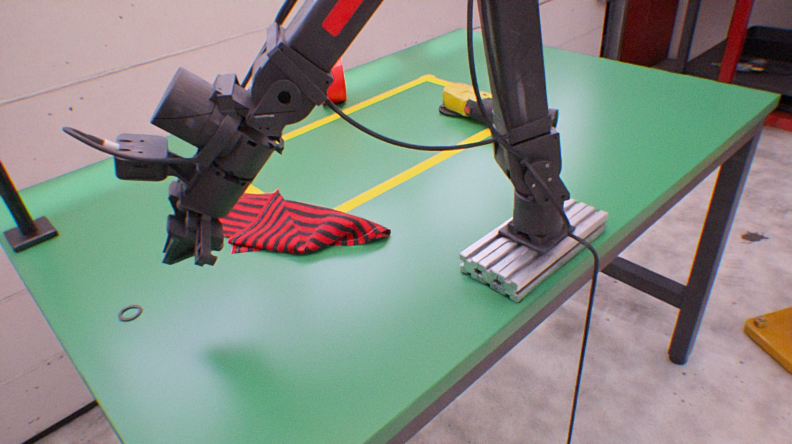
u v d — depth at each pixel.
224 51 1.389
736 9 2.273
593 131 1.011
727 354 1.501
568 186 0.866
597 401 1.410
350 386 0.580
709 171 0.984
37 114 1.164
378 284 0.709
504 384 1.473
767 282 1.715
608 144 0.967
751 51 2.739
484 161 0.950
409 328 0.642
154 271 0.765
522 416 1.390
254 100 0.528
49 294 0.741
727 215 1.206
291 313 0.677
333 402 0.565
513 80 0.572
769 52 2.684
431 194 0.876
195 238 0.586
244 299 0.704
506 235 0.716
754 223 1.960
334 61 0.527
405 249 0.764
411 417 0.566
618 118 1.047
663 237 1.933
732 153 1.040
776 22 2.859
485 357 0.653
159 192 0.944
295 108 0.533
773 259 1.799
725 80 2.419
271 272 0.745
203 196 0.582
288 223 0.810
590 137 0.993
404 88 1.249
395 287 0.702
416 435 1.367
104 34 1.194
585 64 1.289
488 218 0.811
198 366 0.618
